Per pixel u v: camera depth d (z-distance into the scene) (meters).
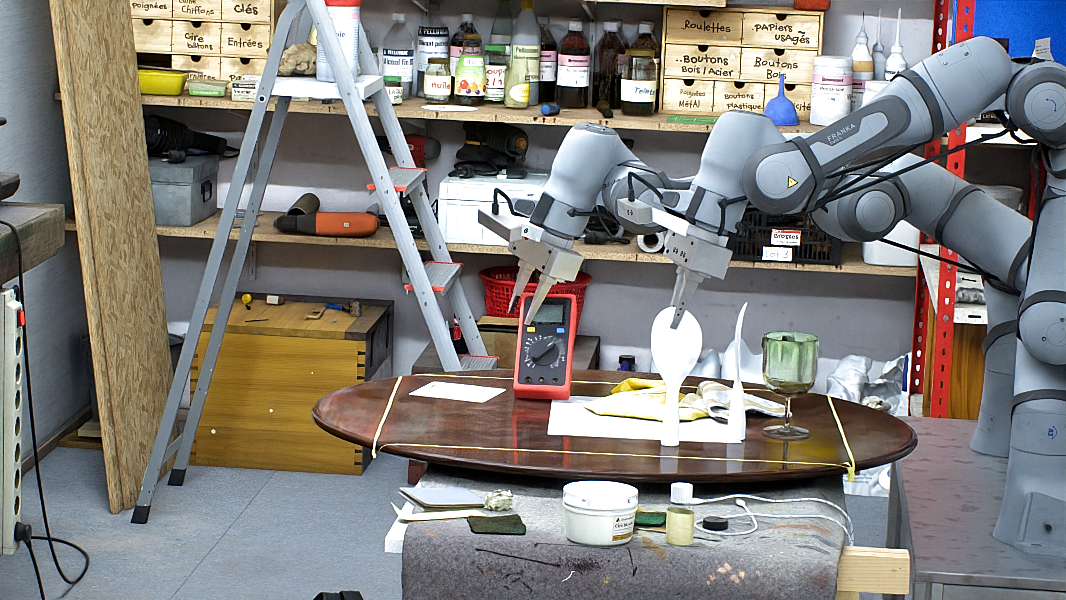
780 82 7.227
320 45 6.601
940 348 6.162
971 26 6.036
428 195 7.359
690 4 7.107
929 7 7.473
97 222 6.726
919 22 7.483
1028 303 3.985
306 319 7.372
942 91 3.973
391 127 6.878
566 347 4.454
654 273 7.669
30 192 7.122
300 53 6.674
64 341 7.550
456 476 4.072
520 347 4.460
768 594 3.647
